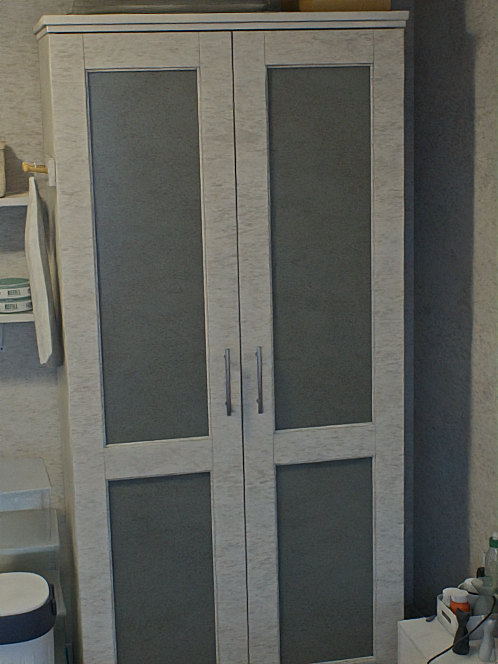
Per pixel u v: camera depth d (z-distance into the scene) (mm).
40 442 3766
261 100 3109
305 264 3230
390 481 3389
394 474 3387
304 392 3298
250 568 3347
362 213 3238
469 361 3509
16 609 3057
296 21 3089
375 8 3181
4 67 3533
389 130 3197
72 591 3675
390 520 3412
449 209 3583
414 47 3781
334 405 3324
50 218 3481
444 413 3736
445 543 3803
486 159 3294
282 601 3401
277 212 3187
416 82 3784
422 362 3900
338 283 3260
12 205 3402
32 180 3214
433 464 3862
